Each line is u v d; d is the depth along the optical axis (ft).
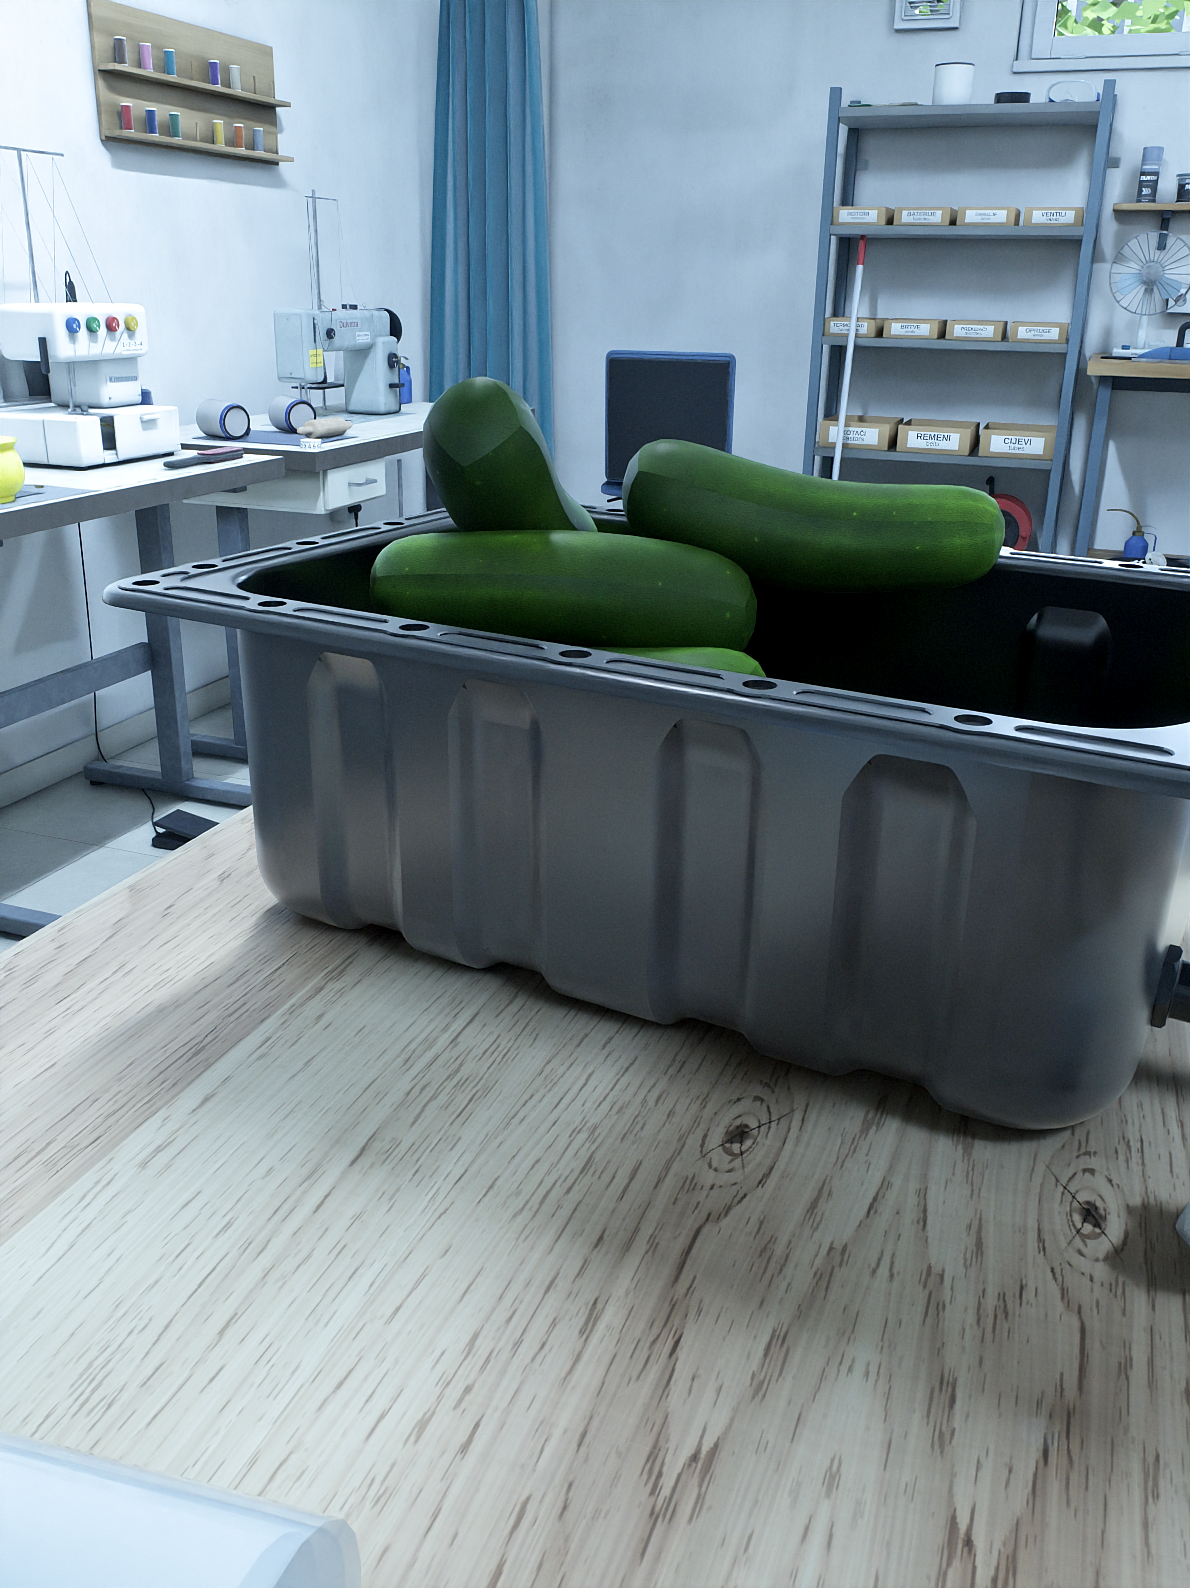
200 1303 1.063
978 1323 1.057
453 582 1.638
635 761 1.319
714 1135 1.284
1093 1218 1.179
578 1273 1.102
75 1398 0.971
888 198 16.011
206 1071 1.371
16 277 9.228
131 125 9.827
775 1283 1.095
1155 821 1.139
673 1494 0.903
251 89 11.269
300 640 1.488
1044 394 16.112
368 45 12.922
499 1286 1.086
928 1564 0.857
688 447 1.730
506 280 14.461
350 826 1.562
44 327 8.145
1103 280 15.506
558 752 1.361
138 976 1.553
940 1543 0.872
